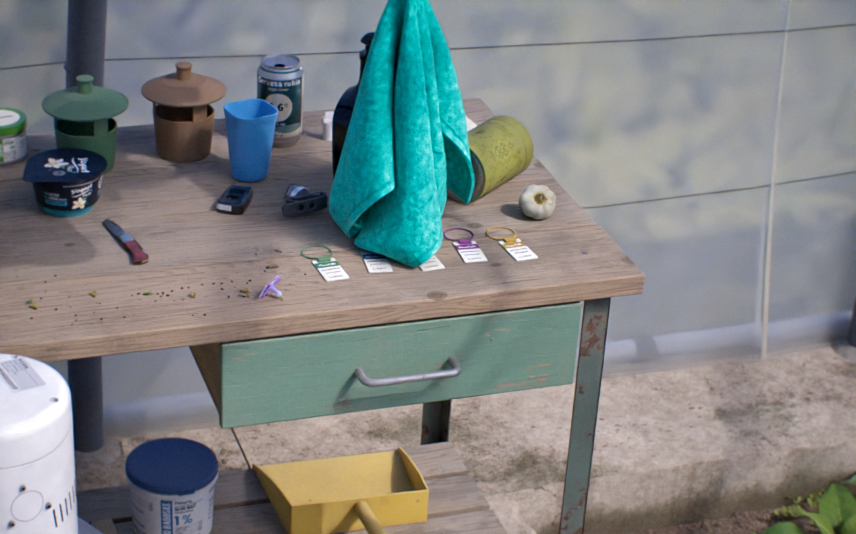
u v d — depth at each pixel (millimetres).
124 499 2858
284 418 2277
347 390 2289
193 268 2300
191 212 2444
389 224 2317
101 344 2145
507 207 2505
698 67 3328
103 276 2269
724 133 3448
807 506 3550
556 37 3187
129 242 2337
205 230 2395
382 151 2290
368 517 2745
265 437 3426
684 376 3707
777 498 3537
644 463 3418
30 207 2427
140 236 2370
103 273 2276
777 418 3581
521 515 3348
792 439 3516
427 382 2322
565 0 3136
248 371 2230
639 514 3439
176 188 2502
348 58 3087
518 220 2471
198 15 2939
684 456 3445
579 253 2395
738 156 3493
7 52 2875
